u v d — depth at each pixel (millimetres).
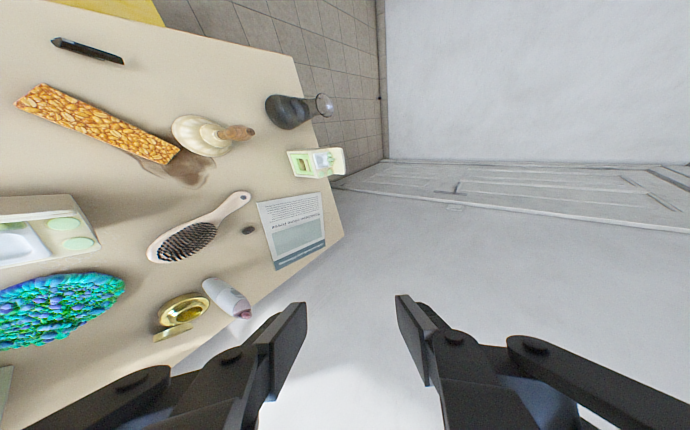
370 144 2010
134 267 301
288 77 406
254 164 404
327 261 712
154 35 248
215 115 325
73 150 226
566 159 1501
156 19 410
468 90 1525
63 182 227
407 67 1628
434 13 1344
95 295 263
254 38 907
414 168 1897
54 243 185
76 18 204
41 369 257
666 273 531
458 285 558
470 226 839
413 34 1472
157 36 250
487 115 1569
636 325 418
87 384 299
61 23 198
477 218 896
